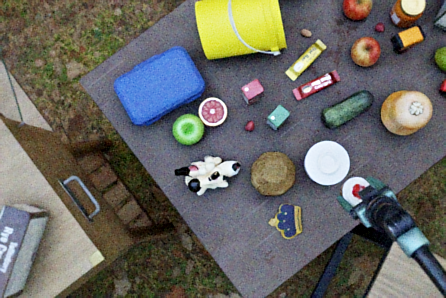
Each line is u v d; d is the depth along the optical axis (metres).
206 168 1.543
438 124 1.609
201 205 1.592
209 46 1.503
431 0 1.642
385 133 1.608
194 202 1.592
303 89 1.599
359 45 1.563
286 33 1.635
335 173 1.504
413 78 1.622
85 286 2.414
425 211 2.436
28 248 1.268
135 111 1.541
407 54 1.628
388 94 1.618
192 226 1.586
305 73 1.624
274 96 1.619
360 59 1.567
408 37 1.471
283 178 1.503
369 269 2.414
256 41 1.498
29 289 1.327
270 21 1.469
